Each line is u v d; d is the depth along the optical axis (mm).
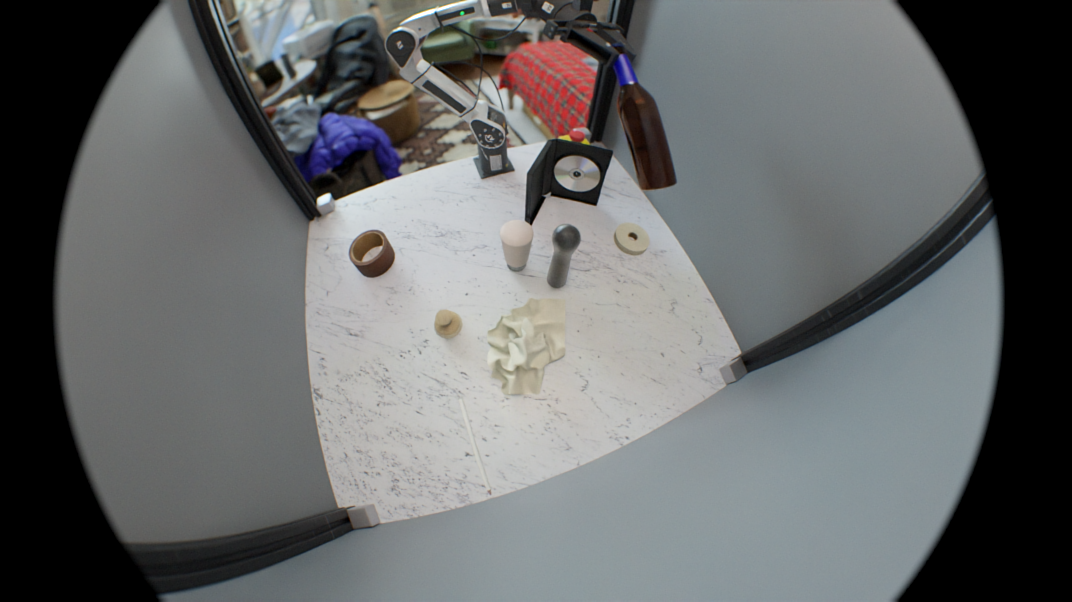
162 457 97
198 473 138
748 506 101
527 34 2285
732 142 389
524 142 1841
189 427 154
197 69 150
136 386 93
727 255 502
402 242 608
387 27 1962
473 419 465
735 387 424
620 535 146
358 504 382
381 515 379
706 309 567
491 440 452
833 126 199
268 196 438
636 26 436
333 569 162
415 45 371
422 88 473
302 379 443
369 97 1681
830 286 292
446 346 516
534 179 551
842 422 101
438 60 2103
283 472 288
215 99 224
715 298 571
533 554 160
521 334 498
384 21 1922
